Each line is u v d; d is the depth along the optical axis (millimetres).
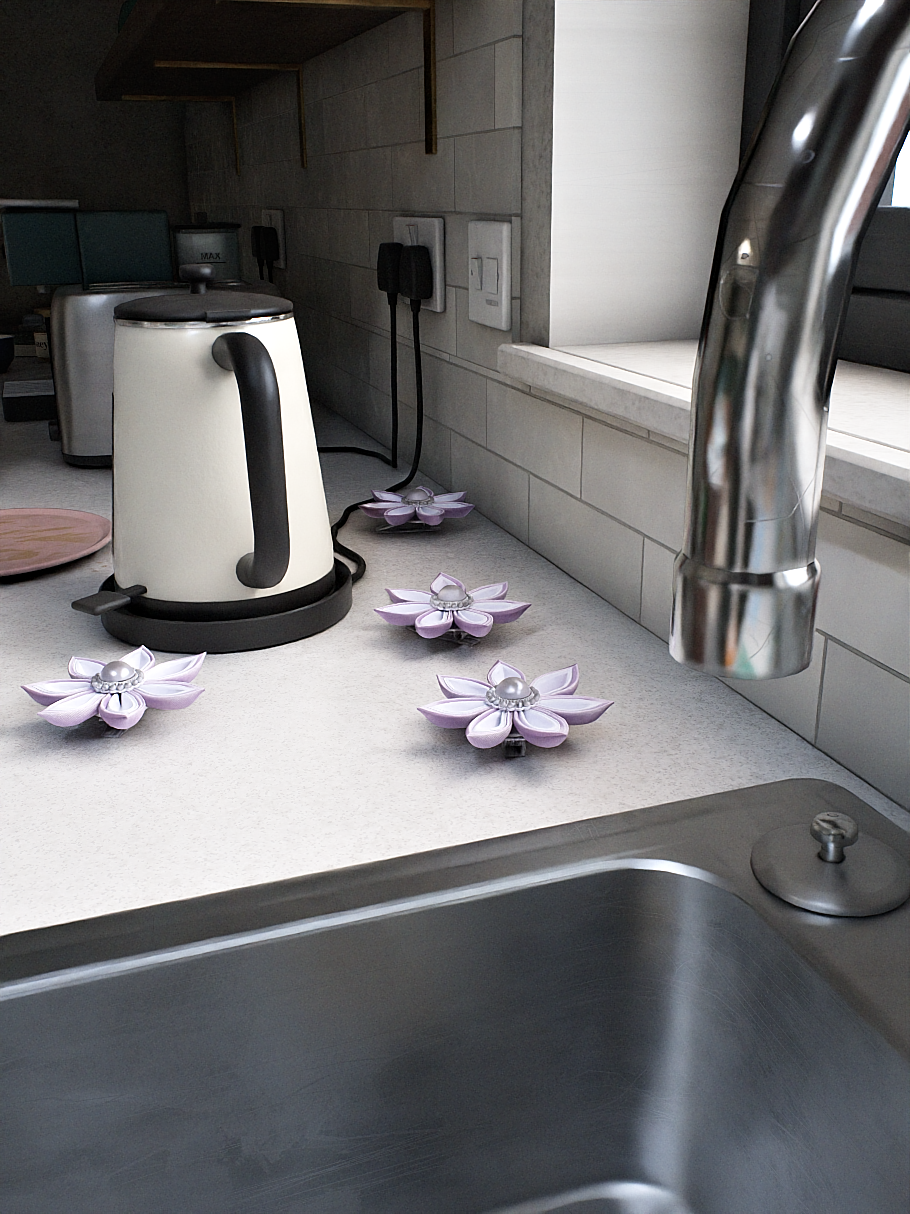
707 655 199
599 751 621
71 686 655
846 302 183
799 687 628
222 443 734
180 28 1194
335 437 1427
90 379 1239
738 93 890
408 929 487
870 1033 417
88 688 647
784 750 619
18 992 438
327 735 643
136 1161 472
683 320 936
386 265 1165
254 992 471
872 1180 421
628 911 521
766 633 195
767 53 855
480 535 1013
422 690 700
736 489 189
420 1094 511
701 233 917
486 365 1018
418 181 1133
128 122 2674
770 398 182
